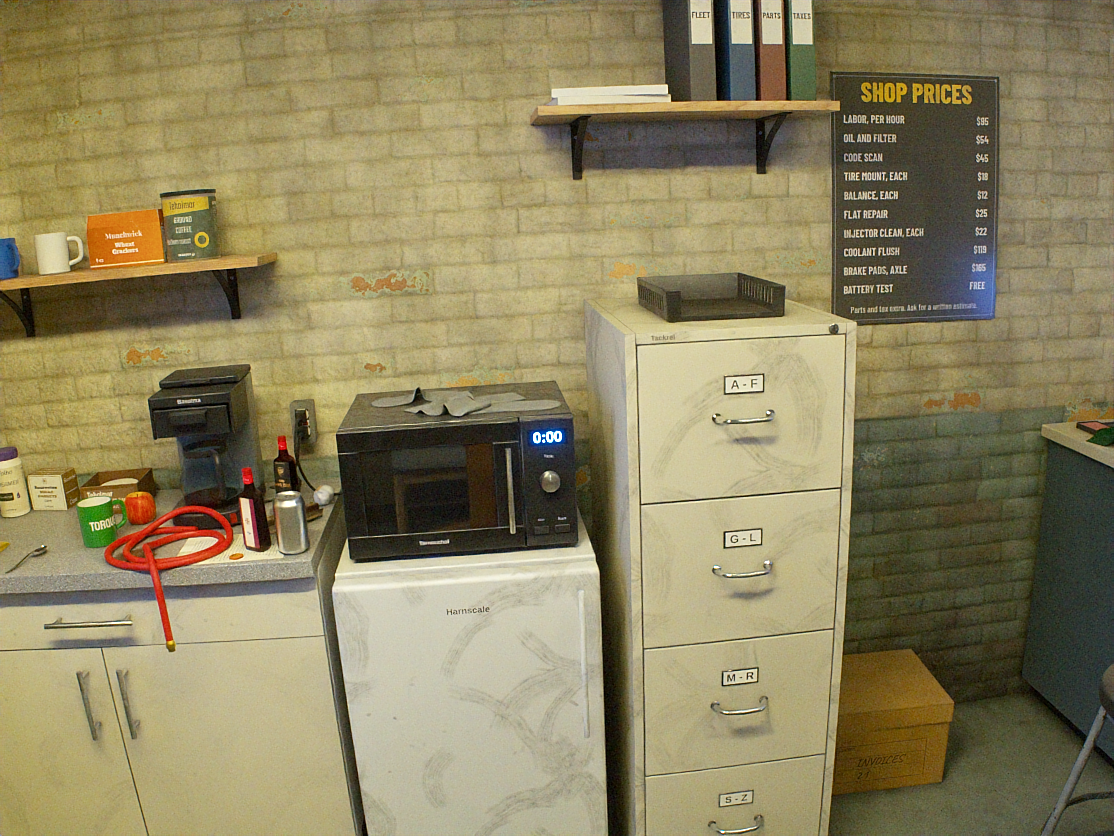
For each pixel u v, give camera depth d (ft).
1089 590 7.762
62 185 7.063
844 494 6.159
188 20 6.859
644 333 5.757
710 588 6.229
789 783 6.703
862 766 7.811
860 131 7.578
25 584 5.889
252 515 6.115
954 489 8.507
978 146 7.702
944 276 7.963
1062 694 8.207
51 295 7.270
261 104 7.087
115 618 6.113
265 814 6.602
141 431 7.629
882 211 7.766
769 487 6.091
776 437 6.010
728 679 6.410
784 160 7.599
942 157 7.697
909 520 8.538
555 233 7.590
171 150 7.111
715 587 6.231
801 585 6.294
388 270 7.531
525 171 7.427
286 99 7.098
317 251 7.424
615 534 6.761
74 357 7.417
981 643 8.978
